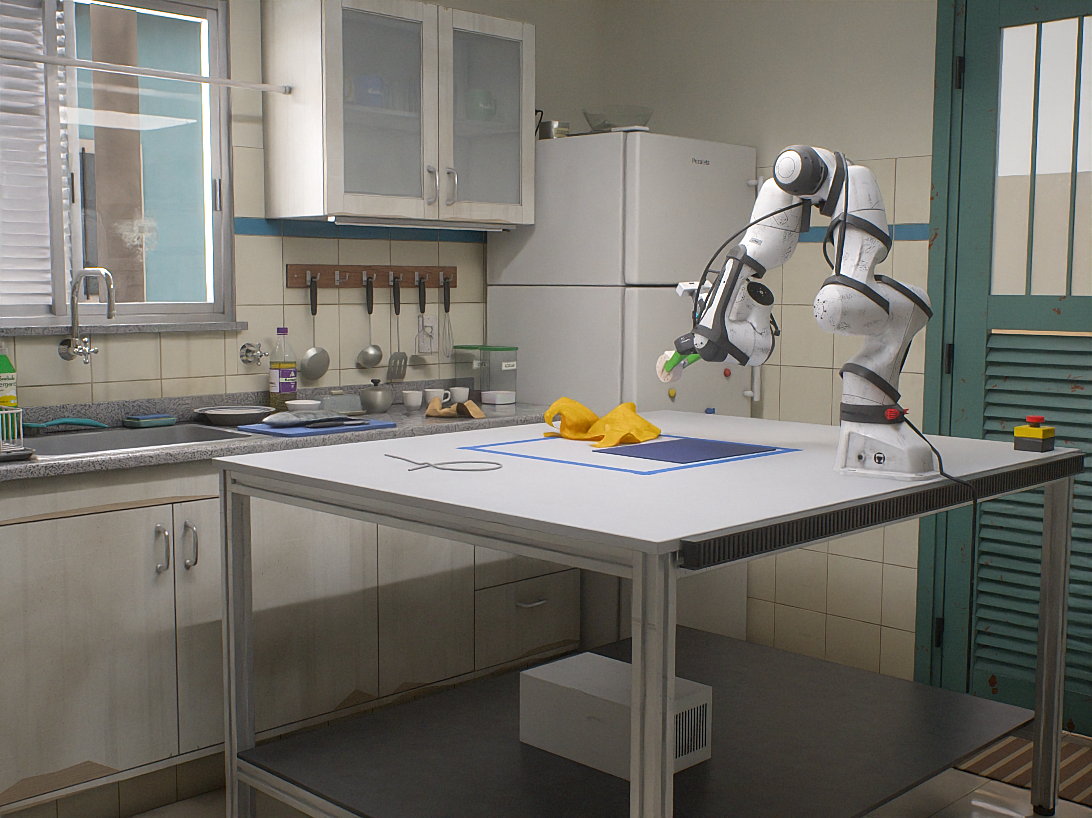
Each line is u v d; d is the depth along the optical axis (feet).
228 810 9.425
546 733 9.333
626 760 8.795
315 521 10.832
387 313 13.339
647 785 6.503
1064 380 11.841
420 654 11.777
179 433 11.283
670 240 12.894
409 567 11.605
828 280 8.486
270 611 10.580
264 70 12.038
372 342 13.229
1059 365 11.867
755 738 9.625
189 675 10.088
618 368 12.820
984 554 12.490
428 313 13.731
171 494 9.857
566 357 13.313
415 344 13.446
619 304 12.752
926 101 12.510
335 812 8.461
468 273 14.092
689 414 12.348
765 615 14.278
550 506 7.269
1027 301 11.944
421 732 9.719
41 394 10.801
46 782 9.317
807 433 10.840
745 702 10.448
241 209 12.023
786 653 11.833
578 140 12.982
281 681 10.710
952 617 12.703
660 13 14.739
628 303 12.665
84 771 9.520
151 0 11.319
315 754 9.258
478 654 12.300
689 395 13.302
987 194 12.144
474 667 12.281
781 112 13.686
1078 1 11.426
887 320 8.460
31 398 10.743
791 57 13.551
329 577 10.980
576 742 9.123
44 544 9.173
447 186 12.479
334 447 9.790
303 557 10.773
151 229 11.509
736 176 13.587
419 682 11.795
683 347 9.804
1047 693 10.069
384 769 8.981
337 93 11.487
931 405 12.666
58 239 10.888
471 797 8.501
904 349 8.550
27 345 10.685
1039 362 11.918
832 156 8.850
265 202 12.180
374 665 11.403
